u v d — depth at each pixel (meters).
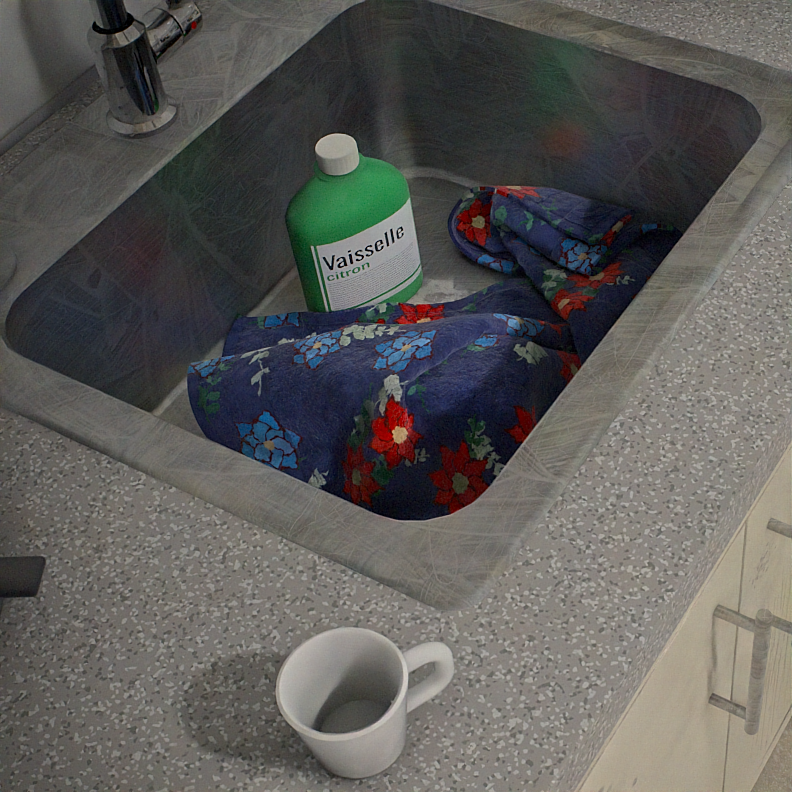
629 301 1.128
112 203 0.999
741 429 0.857
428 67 1.200
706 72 1.076
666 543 0.807
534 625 0.775
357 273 1.115
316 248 1.083
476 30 1.148
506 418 0.993
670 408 0.869
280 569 0.801
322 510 0.823
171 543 0.814
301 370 1.026
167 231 1.054
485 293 1.167
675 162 1.140
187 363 1.124
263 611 0.784
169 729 0.740
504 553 0.800
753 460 0.842
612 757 0.962
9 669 0.764
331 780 0.720
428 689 0.730
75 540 0.817
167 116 1.048
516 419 0.993
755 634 1.060
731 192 0.988
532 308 1.149
